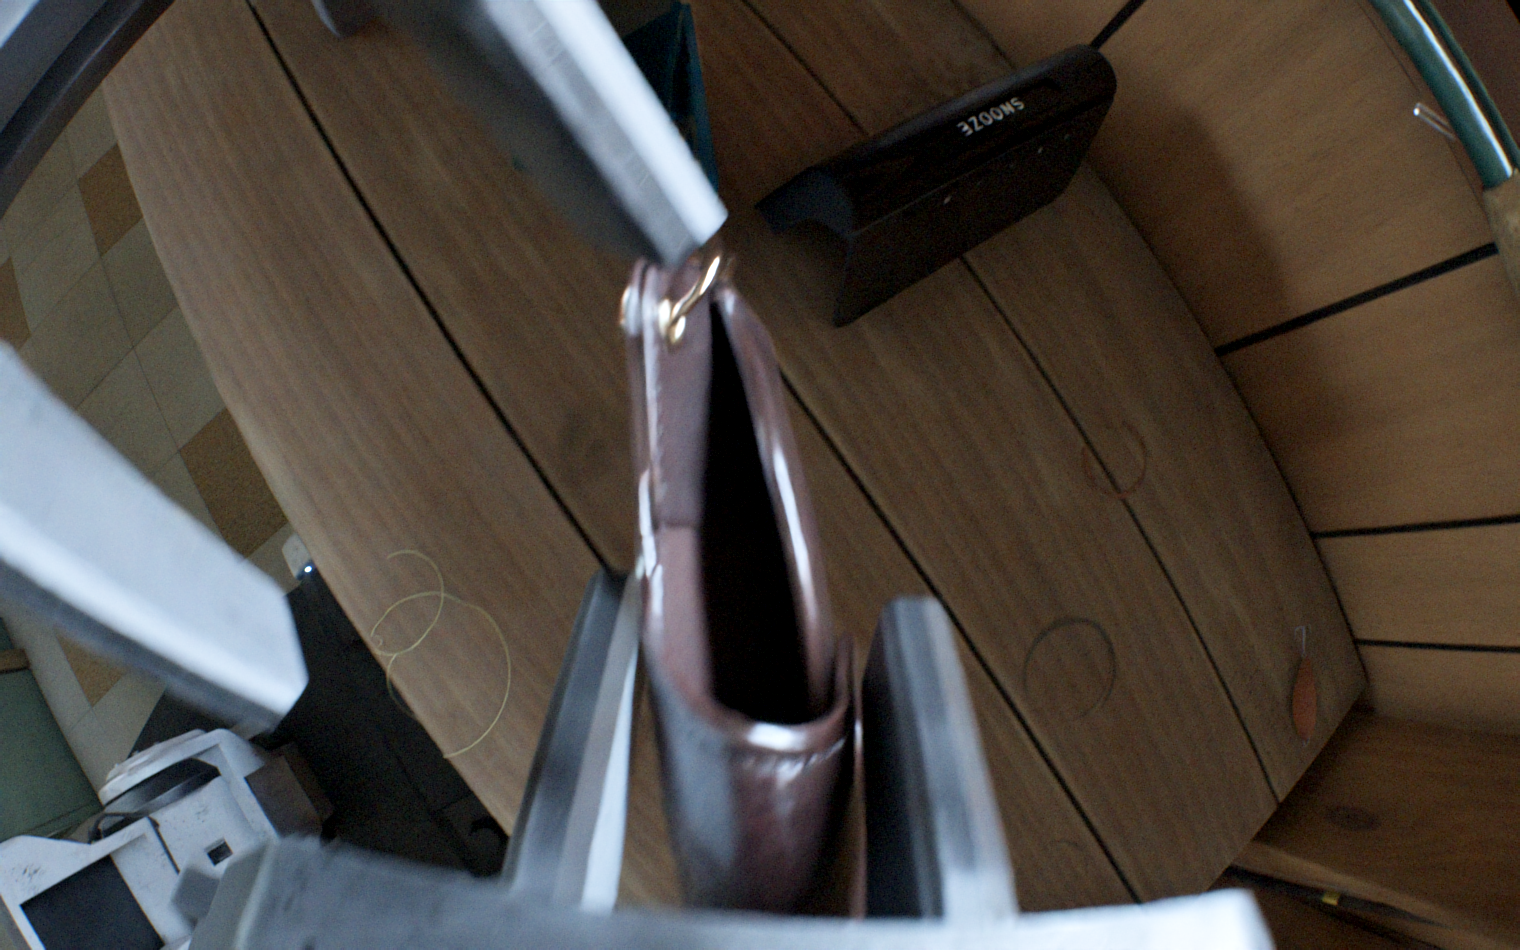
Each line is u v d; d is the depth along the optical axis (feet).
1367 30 0.764
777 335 1.429
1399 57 0.694
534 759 0.287
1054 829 1.429
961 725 0.316
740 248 1.434
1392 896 1.075
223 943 0.168
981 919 0.234
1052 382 1.502
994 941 0.192
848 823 0.359
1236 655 1.515
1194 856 1.468
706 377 0.457
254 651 0.244
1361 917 2.038
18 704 3.135
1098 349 1.518
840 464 1.429
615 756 0.298
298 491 1.295
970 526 1.449
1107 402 1.511
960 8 1.568
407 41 1.384
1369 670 1.574
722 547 0.475
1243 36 1.000
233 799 1.873
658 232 0.260
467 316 1.362
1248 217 1.266
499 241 1.379
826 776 0.339
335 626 3.147
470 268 1.368
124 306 3.720
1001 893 0.243
